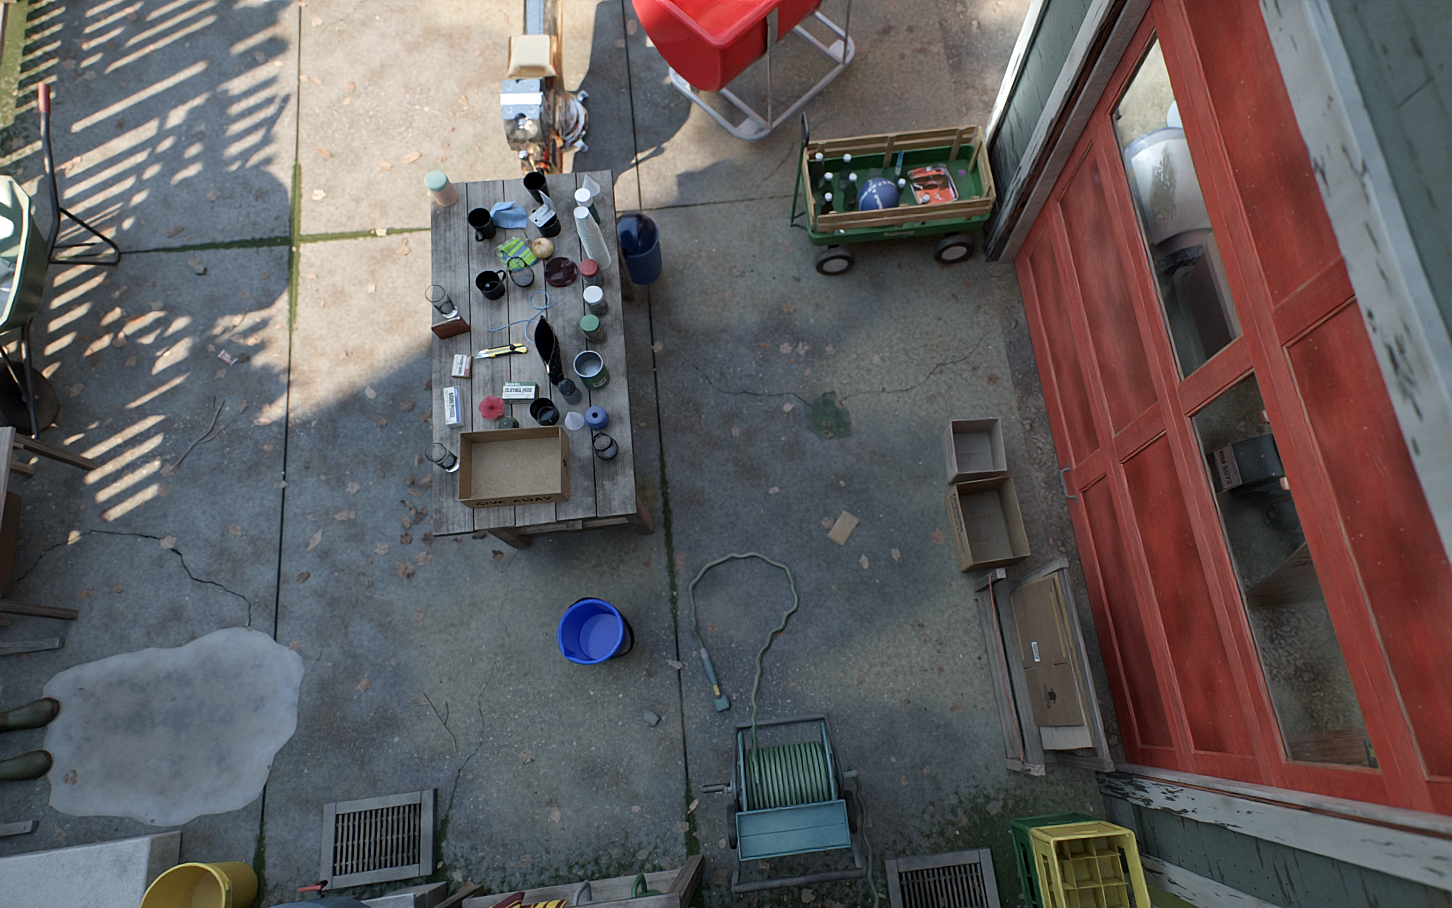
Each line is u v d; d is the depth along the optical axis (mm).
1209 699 2800
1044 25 3243
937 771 3497
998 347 4044
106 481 3851
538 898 3145
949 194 4007
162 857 3321
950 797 3469
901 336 4061
